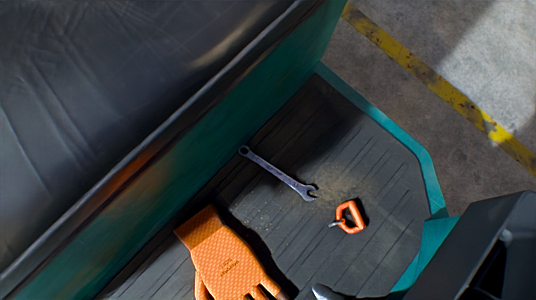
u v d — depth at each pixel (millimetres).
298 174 731
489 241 359
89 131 276
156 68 293
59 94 275
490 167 1103
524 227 428
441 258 418
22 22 284
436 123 1123
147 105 290
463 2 1254
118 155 293
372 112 789
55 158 268
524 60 1219
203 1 308
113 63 286
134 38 293
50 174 266
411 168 759
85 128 275
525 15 1270
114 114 282
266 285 651
